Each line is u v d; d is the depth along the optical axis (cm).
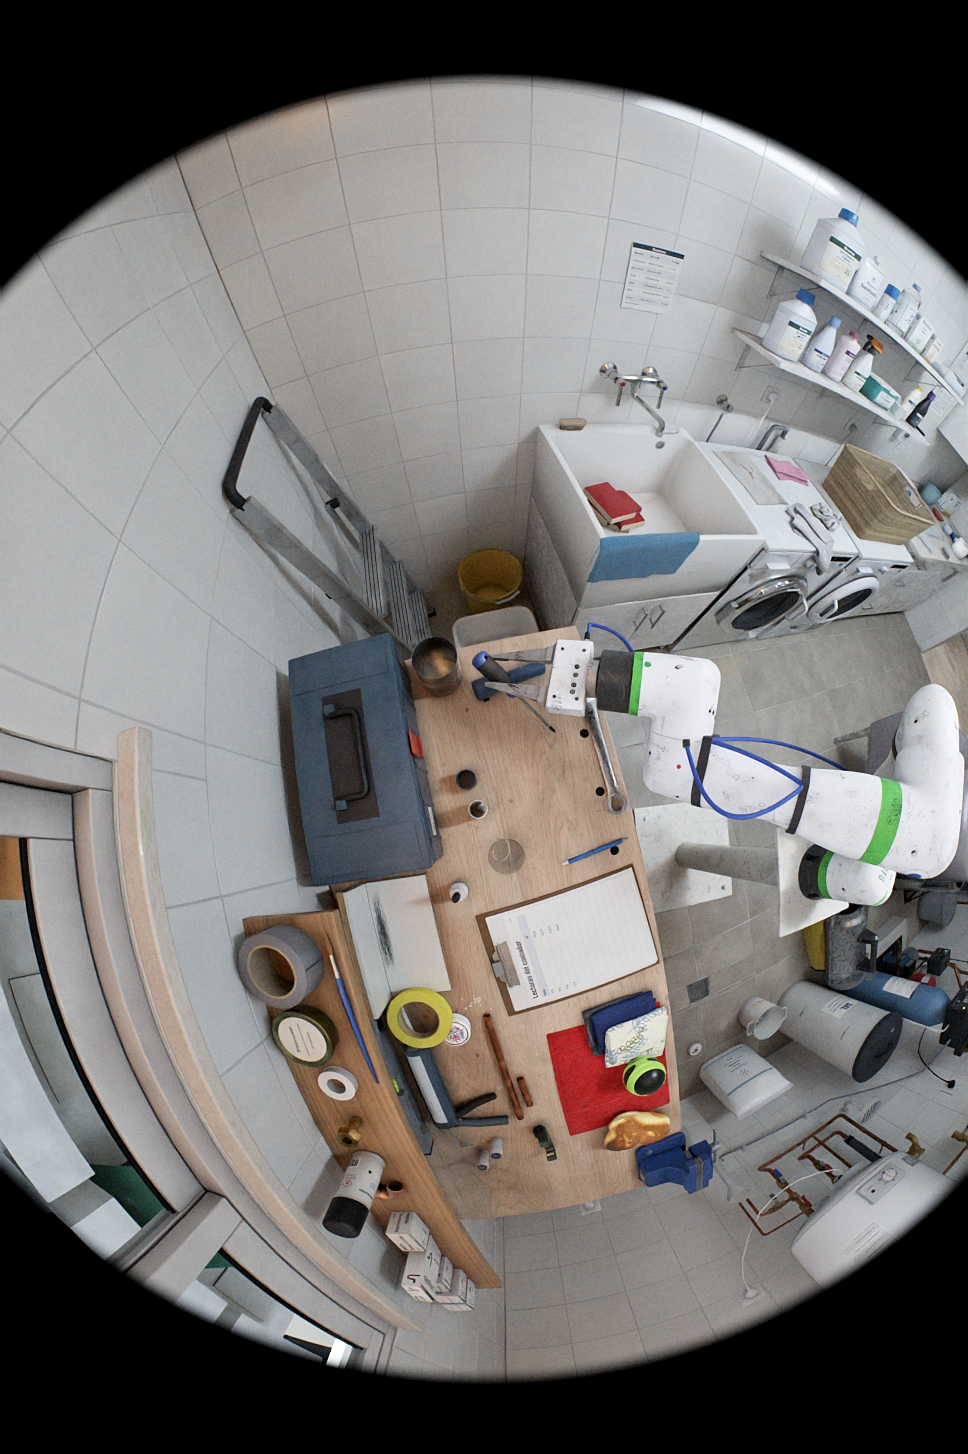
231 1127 16.9
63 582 18.8
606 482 115.1
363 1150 29.5
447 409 87.9
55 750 18.2
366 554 109.9
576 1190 45.1
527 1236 53.8
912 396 42.2
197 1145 13.6
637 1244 38.2
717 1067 112.2
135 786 24.8
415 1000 56.6
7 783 13.8
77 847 20.3
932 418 52.9
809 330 38.6
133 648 29.4
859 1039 68.1
